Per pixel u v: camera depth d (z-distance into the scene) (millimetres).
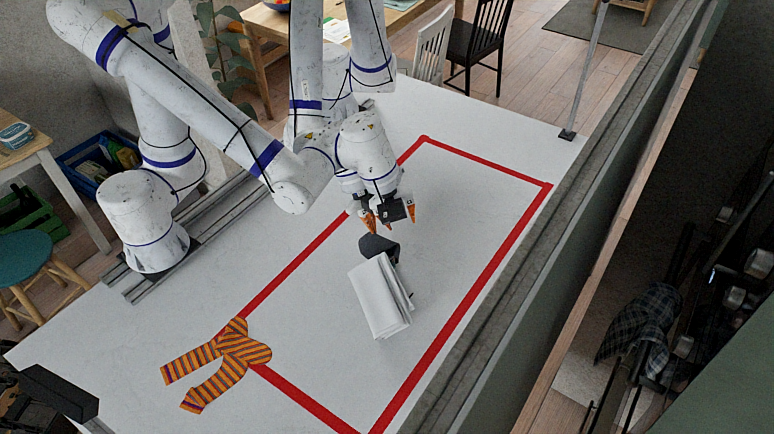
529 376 920
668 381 900
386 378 1376
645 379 924
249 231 1761
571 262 648
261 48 3925
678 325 1061
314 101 1496
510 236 1728
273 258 1675
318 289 1585
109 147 2975
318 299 1559
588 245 835
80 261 2656
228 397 1344
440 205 1838
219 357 1426
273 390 1356
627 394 1310
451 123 2188
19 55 2575
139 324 1505
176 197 1548
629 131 591
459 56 3217
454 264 1647
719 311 760
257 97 3723
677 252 1131
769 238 696
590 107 3575
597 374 1899
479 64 3635
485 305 425
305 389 1357
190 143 1517
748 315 627
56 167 2272
